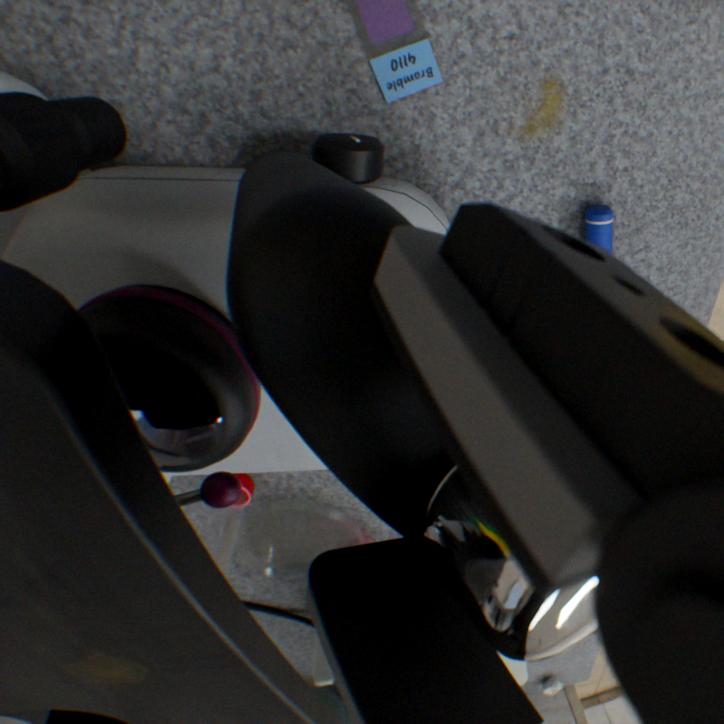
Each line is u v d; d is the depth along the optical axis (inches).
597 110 7.39
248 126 4.81
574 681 25.89
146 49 3.41
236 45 4.06
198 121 4.35
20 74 2.62
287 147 5.32
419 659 2.02
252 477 8.29
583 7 6.08
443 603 2.41
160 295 3.85
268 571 10.04
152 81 3.67
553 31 6.16
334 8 4.47
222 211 4.14
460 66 5.91
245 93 4.51
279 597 10.80
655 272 10.25
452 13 5.32
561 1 5.88
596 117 7.47
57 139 2.13
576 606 1.97
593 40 6.53
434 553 2.03
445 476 2.17
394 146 6.21
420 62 5.55
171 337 3.85
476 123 6.62
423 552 2.62
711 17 7.00
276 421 6.02
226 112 4.51
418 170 6.65
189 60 3.81
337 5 4.46
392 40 5.17
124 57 3.29
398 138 6.16
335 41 4.77
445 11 5.25
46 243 2.89
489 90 6.36
